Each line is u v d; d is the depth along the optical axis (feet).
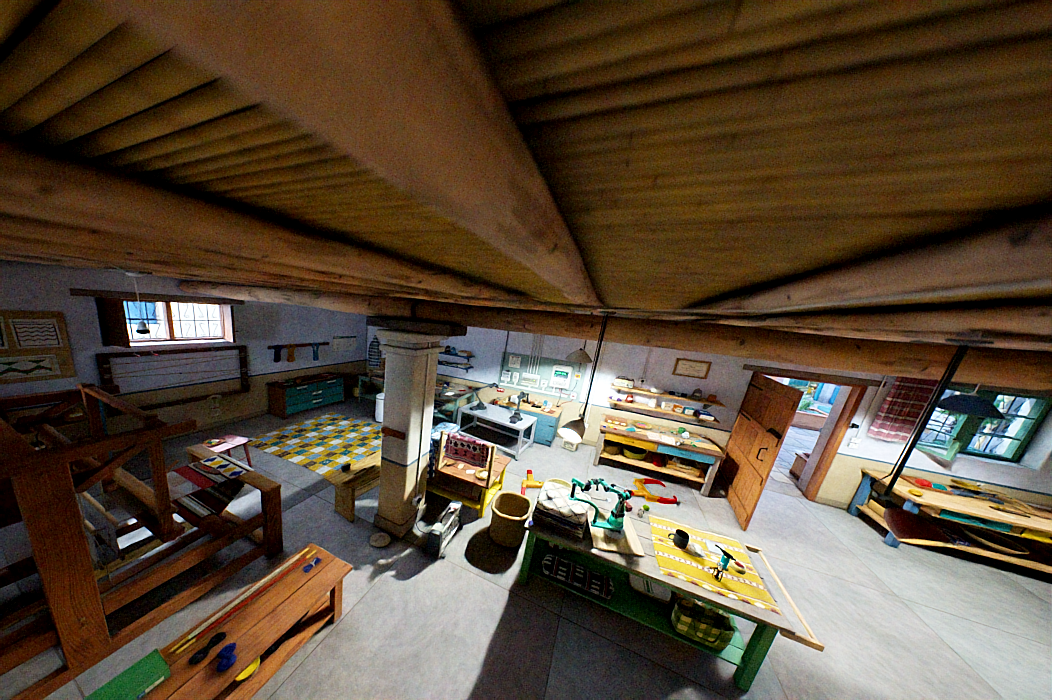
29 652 3.639
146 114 0.859
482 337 15.109
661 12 0.438
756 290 2.651
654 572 5.064
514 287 5.049
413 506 7.525
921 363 3.244
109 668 4.336
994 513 7.772
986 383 3.187
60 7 0.523
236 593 5.571
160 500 4.665
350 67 0.325
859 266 1.505
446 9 0.343
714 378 11.257
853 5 0.414
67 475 3.593
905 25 0.439
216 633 3.985
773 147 0.715
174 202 1.287
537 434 13.194
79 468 3.997
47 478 3.463
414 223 1.700
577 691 4.571
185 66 0.637
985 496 8.388
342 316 16.499
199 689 3.417
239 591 5.613
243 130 0.867
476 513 8.383
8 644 4.233
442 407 15.431
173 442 10.655
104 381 9.056
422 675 4.591
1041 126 0.577
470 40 0.432
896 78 0.503
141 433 4.098
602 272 2.746
